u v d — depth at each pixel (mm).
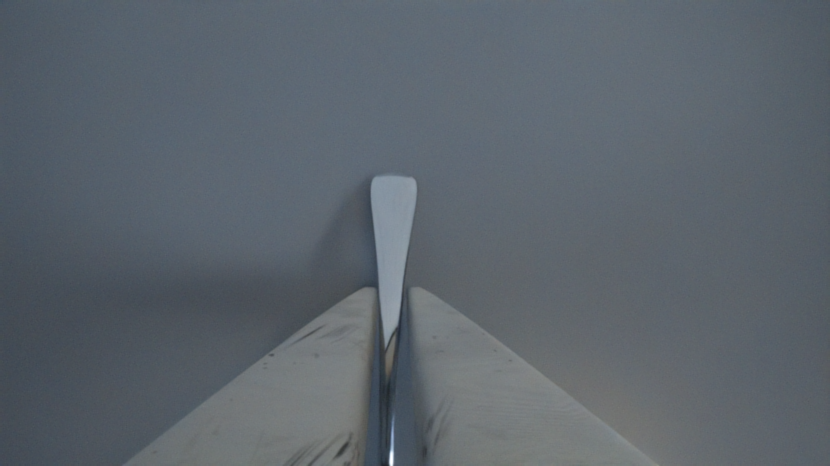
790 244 182
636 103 214
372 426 139
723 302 168
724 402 150
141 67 202
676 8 252
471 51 223
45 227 162
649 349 157
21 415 133
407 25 228
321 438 64
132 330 147
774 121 215
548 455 61
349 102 201
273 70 207
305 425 67
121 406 136
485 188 184
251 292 156
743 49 239
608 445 63
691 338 160
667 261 174
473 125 200
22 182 170
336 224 171
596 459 60
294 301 156
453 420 69
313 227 170
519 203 182
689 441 144
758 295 170
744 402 151
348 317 115
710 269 174
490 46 226
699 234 181
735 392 152
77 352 143
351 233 170
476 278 165
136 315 149
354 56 215
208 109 193
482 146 195
